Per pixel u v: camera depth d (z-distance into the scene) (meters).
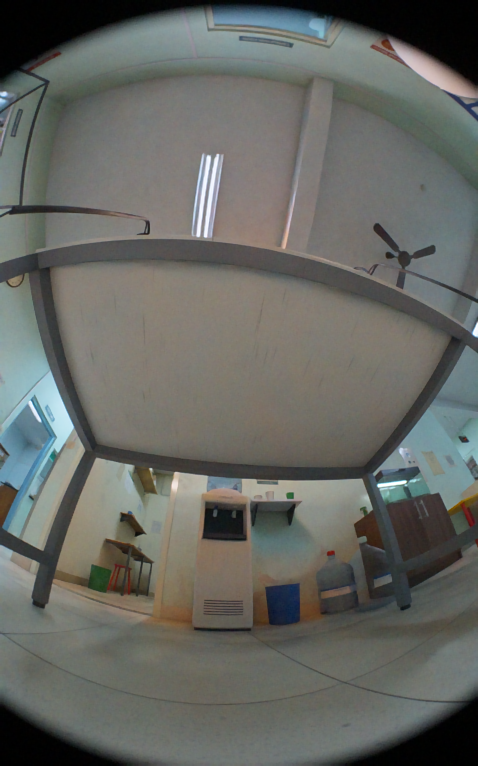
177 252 0.401
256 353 0.611
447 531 1.040
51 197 1.495
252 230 2.112
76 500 0.683
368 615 0.537
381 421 0.790
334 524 1.554
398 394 0.701
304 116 1.010
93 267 0.442
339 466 0.986
